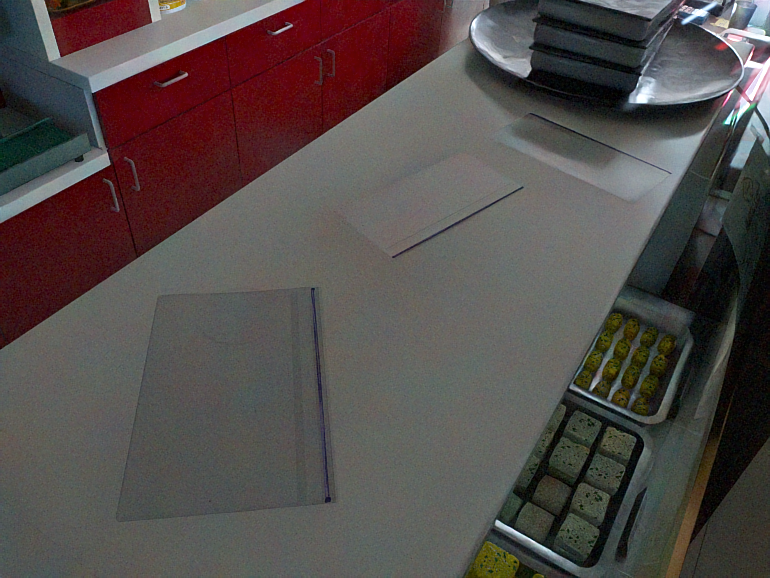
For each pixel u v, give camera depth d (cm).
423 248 54.6
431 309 49.2
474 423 41.7
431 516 36.8
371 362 45.0
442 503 37.4
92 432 39.8
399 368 44.8
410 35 305.2
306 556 34.8
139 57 178.8
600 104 72.4
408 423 41.4
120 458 38.6
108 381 42.7
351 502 37.2
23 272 176.0
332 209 58.0
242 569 34.1
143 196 202.2
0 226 165.0
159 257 52.1
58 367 43.4
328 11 245.1
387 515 36.7
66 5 177.1
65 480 37.3
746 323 117.1
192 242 53.7
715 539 174.8
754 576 167.8
